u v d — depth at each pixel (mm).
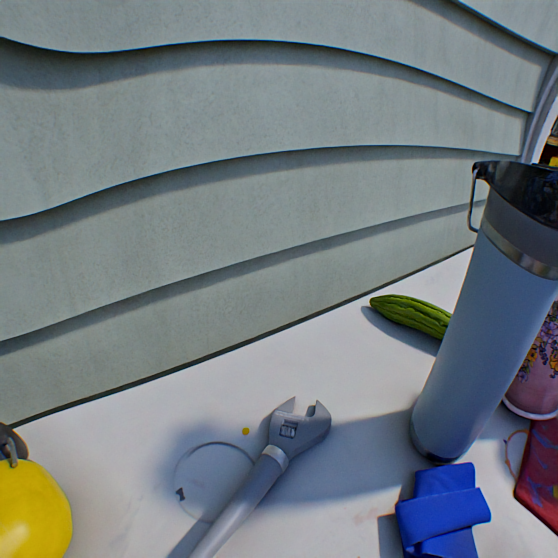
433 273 536
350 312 446
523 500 232
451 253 702
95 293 306
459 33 411
